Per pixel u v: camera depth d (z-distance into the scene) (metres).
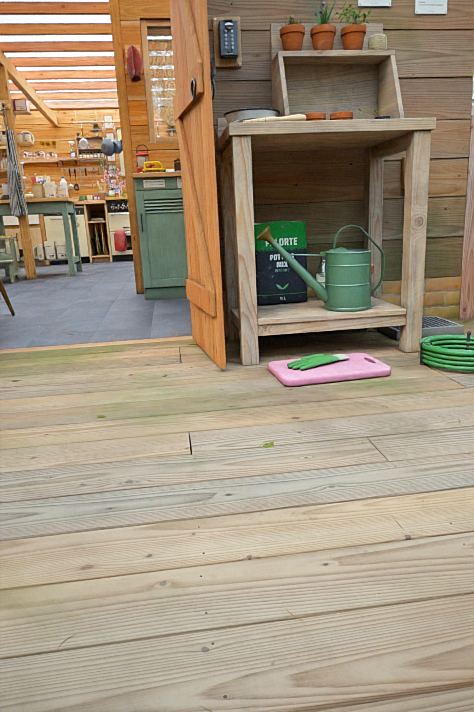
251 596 0.793
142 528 0.984
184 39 1.925
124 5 3.736
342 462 1.206
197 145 1.914
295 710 0.611
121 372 2.024
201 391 1.756
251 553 0.895
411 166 1.937
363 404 1.566
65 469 1.236
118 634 0.731
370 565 0.850
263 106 2.303
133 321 3.063
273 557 0.881
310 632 0.719
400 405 1.544
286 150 2.298
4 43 5.334
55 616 0.771
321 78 2.246
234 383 1.824
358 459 1.217
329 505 1.031
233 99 2.280
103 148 7.740
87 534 0.973
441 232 2.552
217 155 2.327
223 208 2.283
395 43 2.312
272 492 1.089
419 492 1.068
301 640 0.706
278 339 2.452
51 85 6.660
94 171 8.188
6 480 1.195
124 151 3.969
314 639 0.706
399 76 2.346
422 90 2.378
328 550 0.892
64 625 0.753
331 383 1.775
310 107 2.270
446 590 0.786
